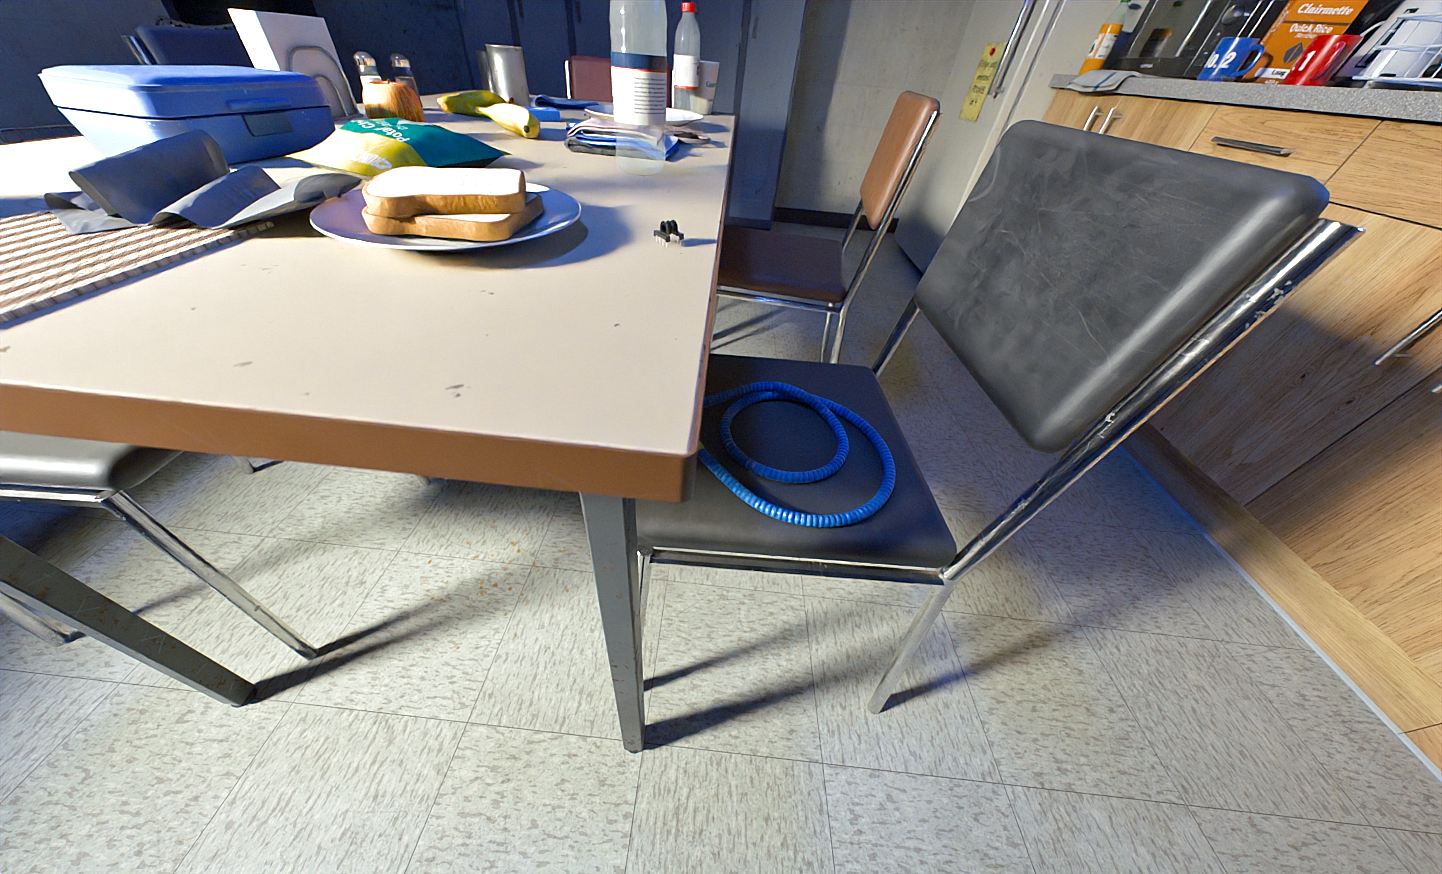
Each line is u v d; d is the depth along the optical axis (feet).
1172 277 1.044
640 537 1.611
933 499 1.790
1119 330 1.144
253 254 0.987
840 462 1.844
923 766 2.400
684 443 0.608
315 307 0.825
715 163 2.215
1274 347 3.305
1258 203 0.914
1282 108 3.458
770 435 2.011
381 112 1.982
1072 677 2.818
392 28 8.203
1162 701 2.745
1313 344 3.092
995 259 1.649
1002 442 4.609
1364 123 2.953
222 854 1.968
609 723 2.451
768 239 4.221
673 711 2.518
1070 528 3.772
